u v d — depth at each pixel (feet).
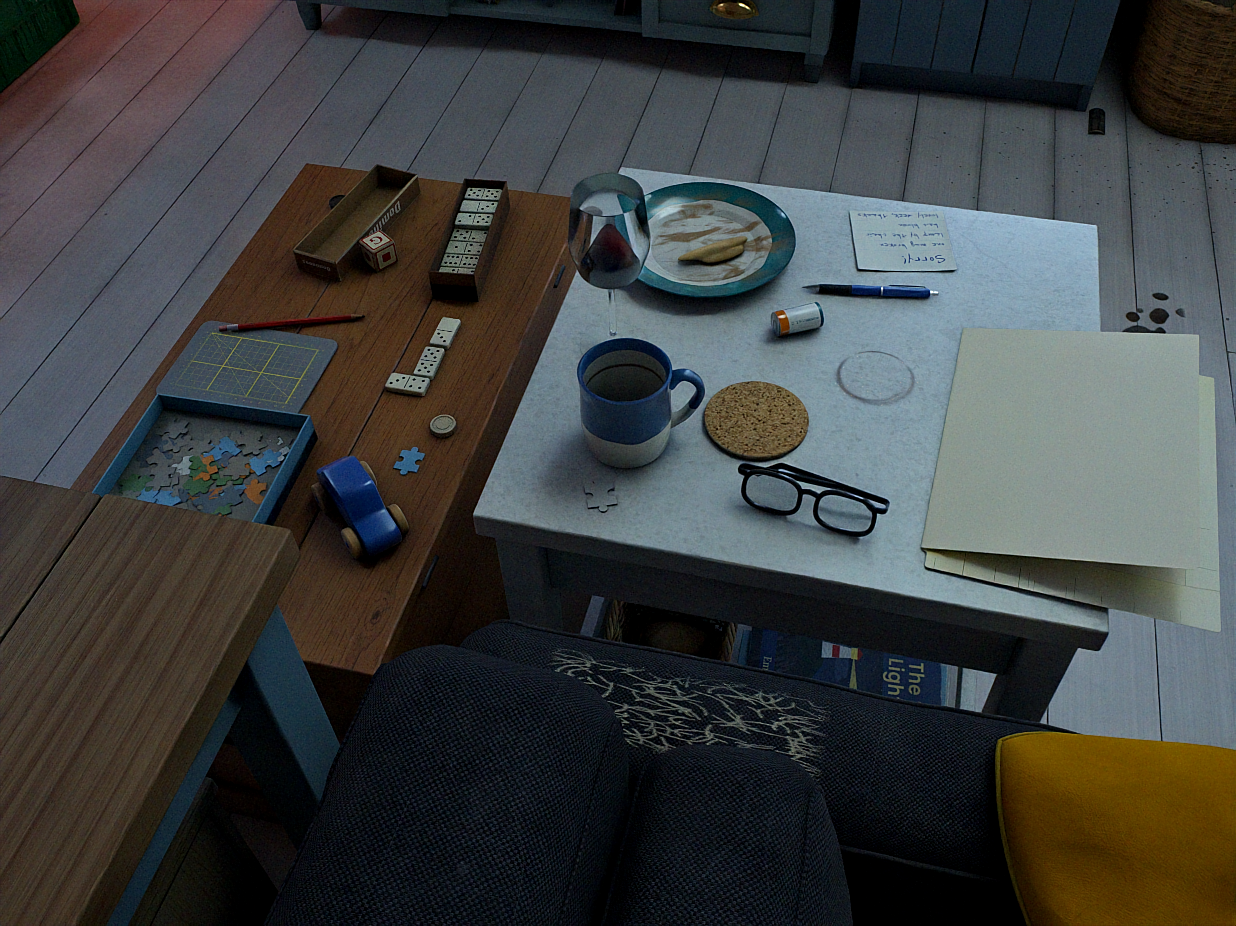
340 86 8.601
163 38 9.157
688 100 8.325
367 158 7.976
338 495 3.799
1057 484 3.317
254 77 8.724
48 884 2.129
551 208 5.103
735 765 2.081
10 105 8.576
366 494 3.820
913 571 3.243
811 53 8.237
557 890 1.889
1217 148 7.732
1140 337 3.655
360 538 3.804
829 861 2.033
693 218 4.292
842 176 7.661
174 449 4.138
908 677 4.551
